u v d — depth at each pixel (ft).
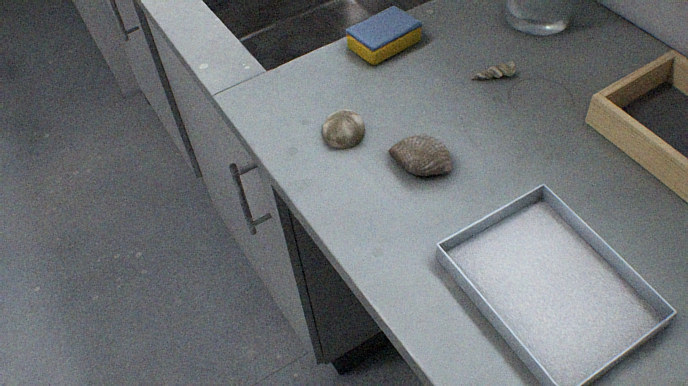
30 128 7.346
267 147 2.564
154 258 5.902
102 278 5.790
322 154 2.513
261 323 5.358
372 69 2.845
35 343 5.362
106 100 7.559
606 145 2.428
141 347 5.278
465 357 1.894
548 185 2.316
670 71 2.601
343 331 4.497
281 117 2.678
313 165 2.477
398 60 2.875
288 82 2.831
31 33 8.809
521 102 2.627
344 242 2.219
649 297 1.926
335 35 4.384
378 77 2.804
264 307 5.462
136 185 6.556
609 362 1.752
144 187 6.527
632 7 2.897
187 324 5.401
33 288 5.766
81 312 5.553
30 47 8.556
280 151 2.543
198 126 4.306
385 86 2.759
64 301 5.644
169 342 5.294
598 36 2.900
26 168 6.881
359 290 2.093
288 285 4.038
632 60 2.766
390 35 2.817
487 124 2.554
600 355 1.840
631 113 2.519
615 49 2.826
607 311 1.936
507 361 1.872
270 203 3.276
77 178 6.701
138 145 6.965
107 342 5.330
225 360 5.148
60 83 7.894
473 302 2.014
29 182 6.726
